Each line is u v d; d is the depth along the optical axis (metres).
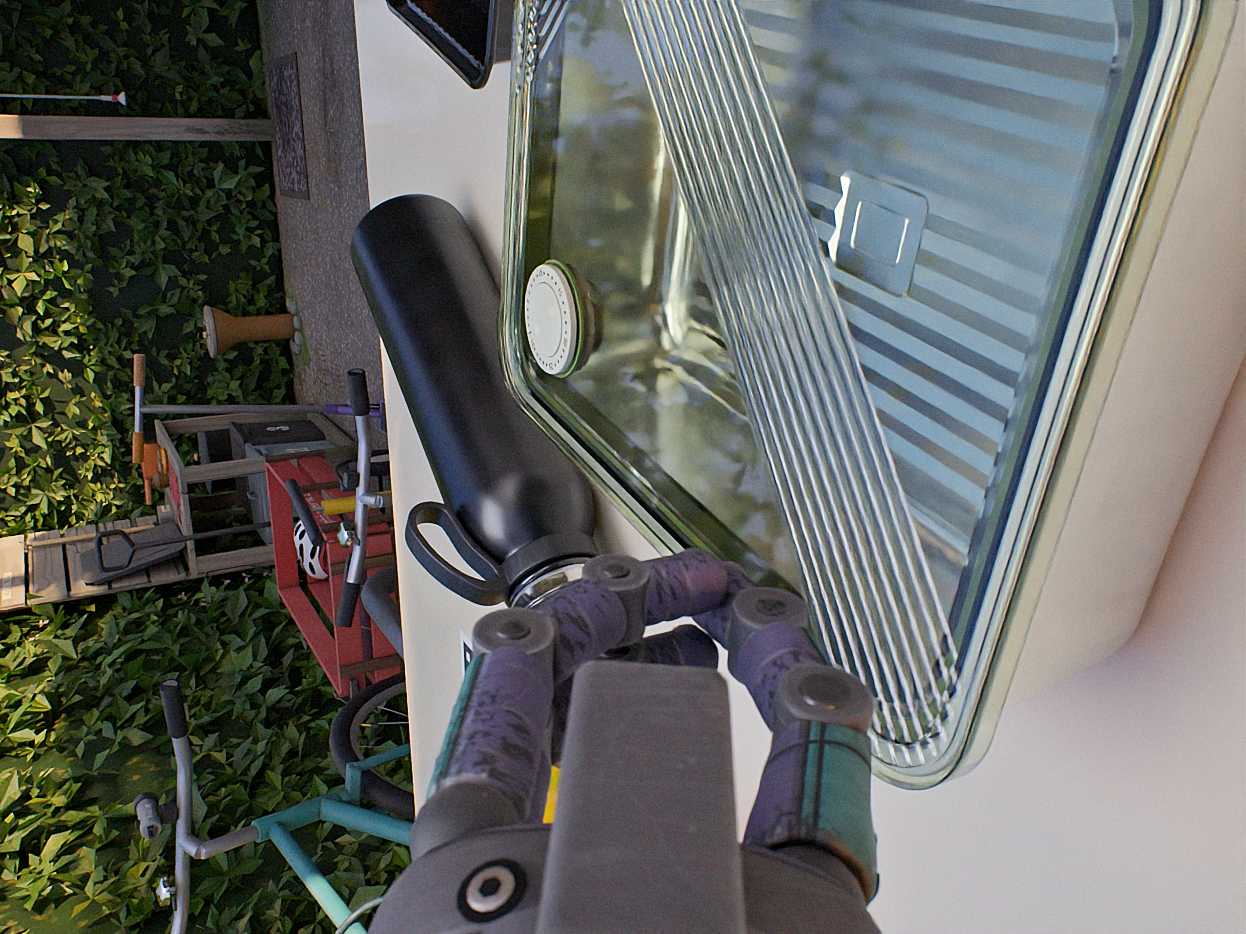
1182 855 0.276
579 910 0.073
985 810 0.336
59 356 4.742
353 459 2.543
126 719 3.193
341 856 2.521
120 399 4.847
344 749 1.985
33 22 4.382
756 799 0.137
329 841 2.654
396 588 2.002
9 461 4.745
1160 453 0.235
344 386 4.281
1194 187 0.197
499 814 0.120
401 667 3.033
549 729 0.156
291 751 3.025
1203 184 0.198
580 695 0.094
